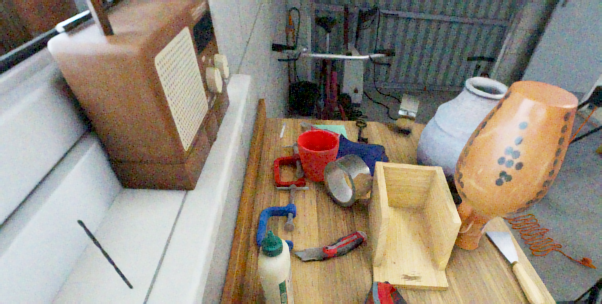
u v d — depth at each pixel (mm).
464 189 558
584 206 2420
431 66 3548
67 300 251
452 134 657
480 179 520
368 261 641
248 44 800
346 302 571
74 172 274
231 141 431
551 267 1948
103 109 280
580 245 2111
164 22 297
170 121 296
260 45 1037
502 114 476
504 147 478
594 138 3254
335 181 755
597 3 2904
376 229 602
